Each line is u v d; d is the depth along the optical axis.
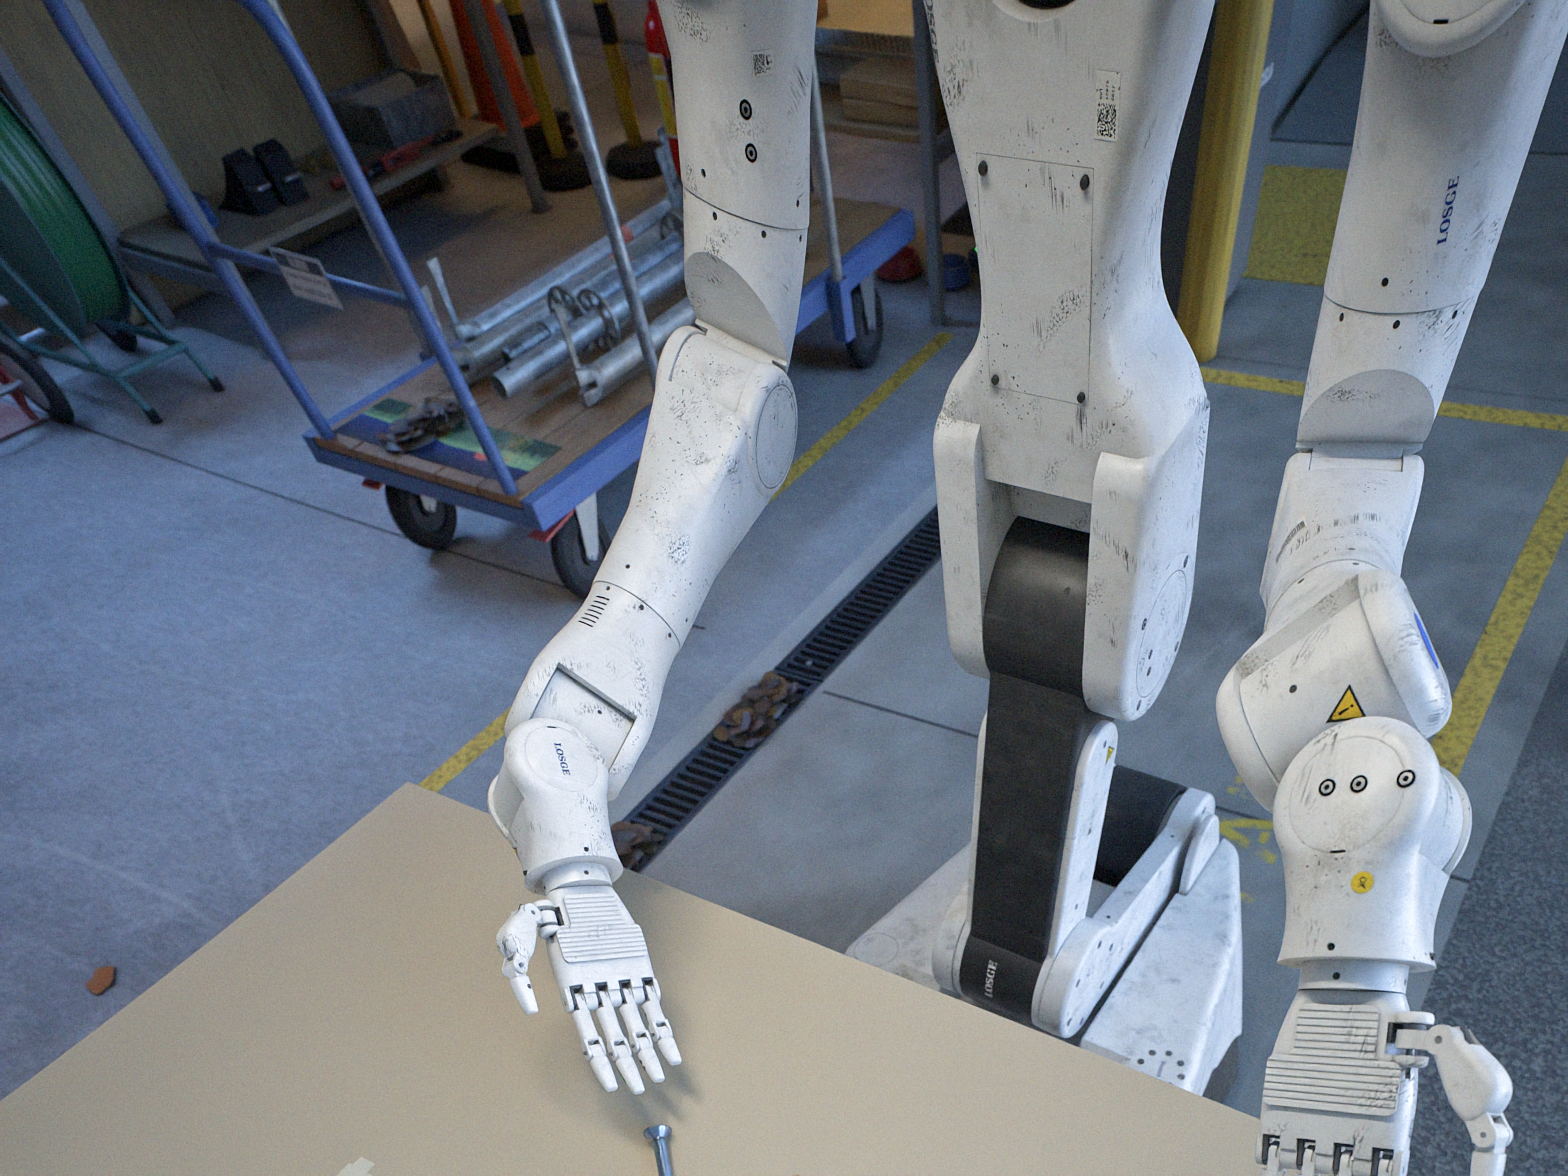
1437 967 1.747
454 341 3.341
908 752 2.138
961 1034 0.830
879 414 2.955
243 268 3.623
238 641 2.491
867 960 1.327
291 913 0.951
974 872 1.112
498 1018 0.868
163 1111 0.833
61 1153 0.816
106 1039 0.878
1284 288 3.206
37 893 2.042
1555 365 2.827
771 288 0.723
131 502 2.858
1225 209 2.712
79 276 2.899
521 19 3.707
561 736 0.727
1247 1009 1.722
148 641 2.503
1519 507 2.486
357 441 2.357
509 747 0.707
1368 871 0.443
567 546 2.373
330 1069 0.848
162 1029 0.881
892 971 1.316
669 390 0.756
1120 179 0.586
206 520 2.799
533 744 0.713
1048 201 0.610
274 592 2.602
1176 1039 1.230
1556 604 2.274
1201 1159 0.754
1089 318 0.649
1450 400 2.777
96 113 3.213
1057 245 0.625
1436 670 0.456
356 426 2.392
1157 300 0.691
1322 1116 0.495
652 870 1.989
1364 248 0.556
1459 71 0.488
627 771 0.781
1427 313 0.569
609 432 2.336
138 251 3.278
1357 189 0.547
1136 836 1.344
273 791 2.183
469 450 2.314
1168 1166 0.753
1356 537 0.561
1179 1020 1.245
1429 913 0.472
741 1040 0.839
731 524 0.792
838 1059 0.823
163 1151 0.812
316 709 2.333
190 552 2.715
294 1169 0.796
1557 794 1.956
